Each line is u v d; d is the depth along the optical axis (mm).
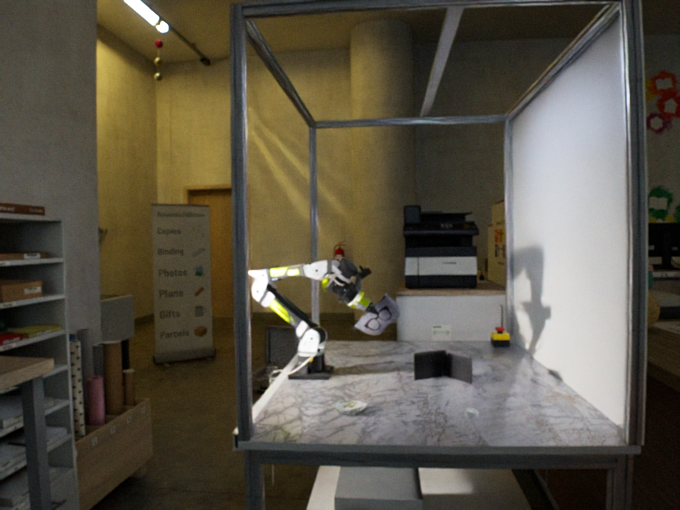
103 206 6474
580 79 1365
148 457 2504
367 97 6554
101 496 2093
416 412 1305
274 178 7667
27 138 2072
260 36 1273
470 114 7240
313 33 6878
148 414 2519
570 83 1443
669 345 1352
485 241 7262
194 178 7845
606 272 1228
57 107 2262
